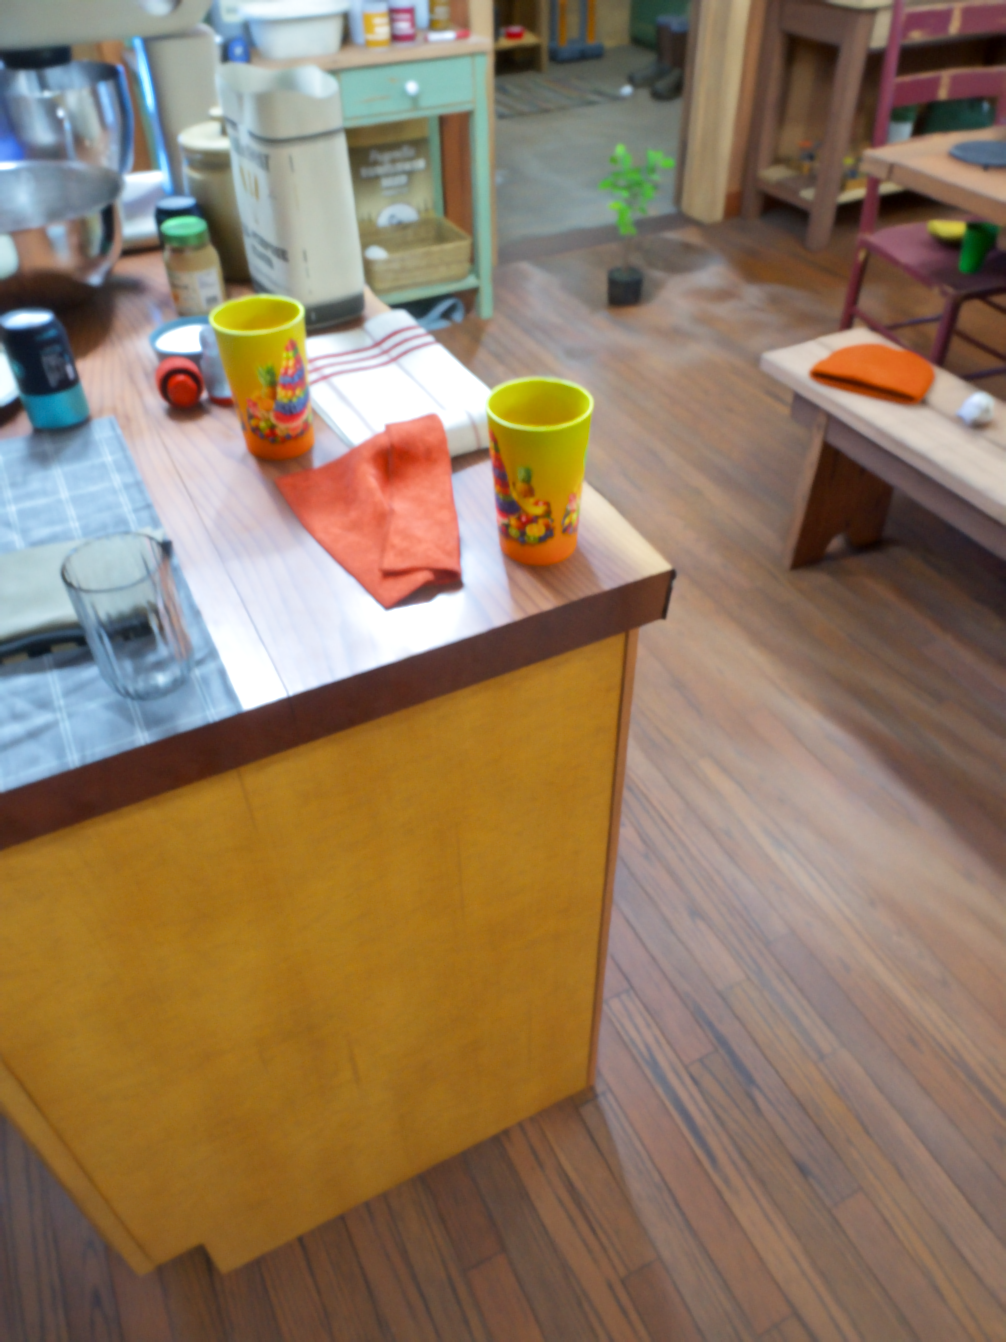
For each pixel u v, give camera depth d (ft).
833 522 7.559
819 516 7.437
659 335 10.860
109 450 3.103
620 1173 4.411
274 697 2.276
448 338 10.866
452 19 10.553
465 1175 4.414
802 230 13.231
